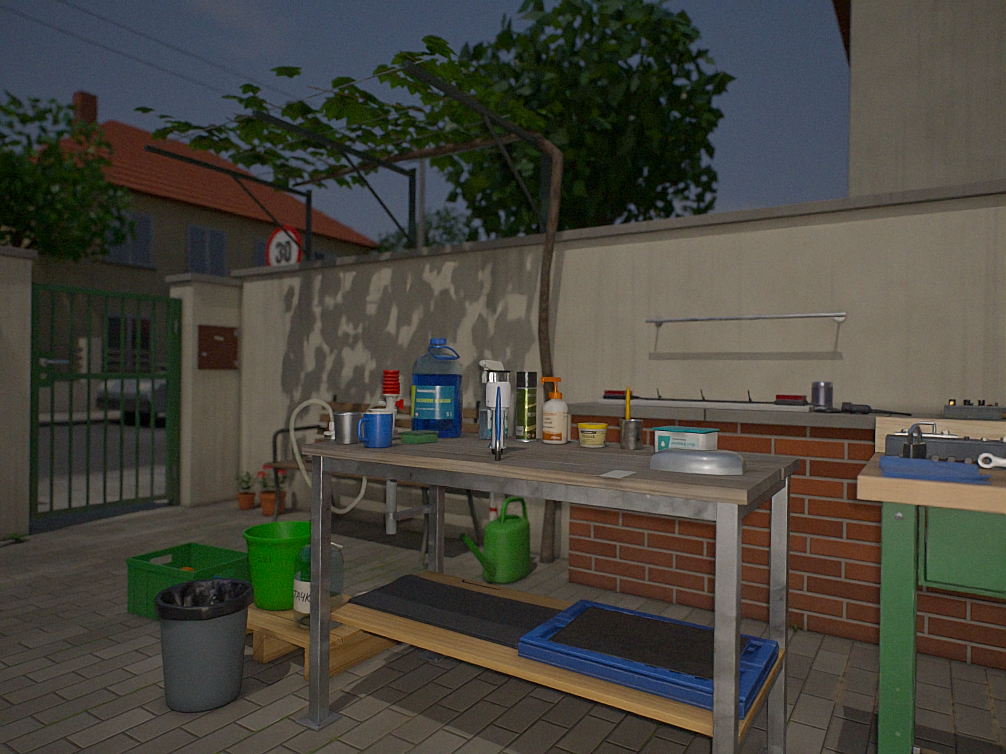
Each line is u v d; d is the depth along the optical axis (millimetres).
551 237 3416
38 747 1711
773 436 2633
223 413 4927
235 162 4205
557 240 3528
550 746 1748
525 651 1590
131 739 1754
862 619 2462
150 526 4135
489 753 1712
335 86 3247
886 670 1139
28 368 3857
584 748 1741
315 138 3444
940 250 2626
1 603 2751
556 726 1848
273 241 7391
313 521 1850
